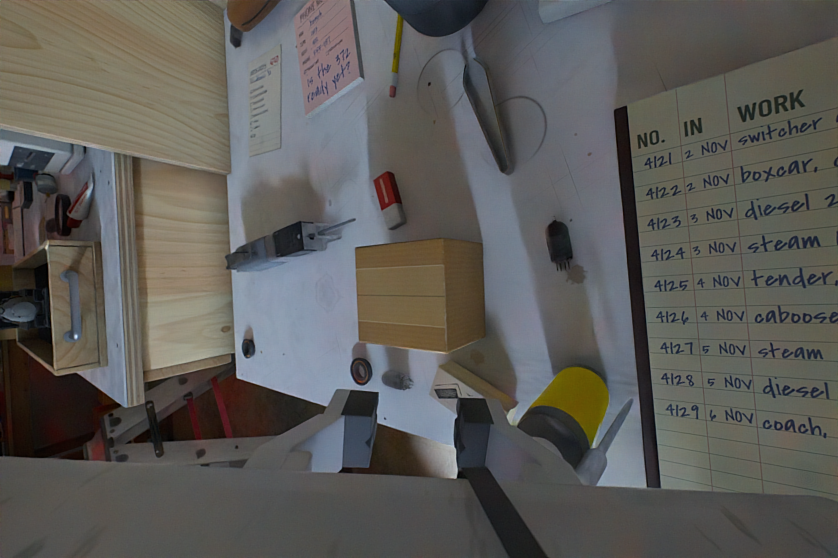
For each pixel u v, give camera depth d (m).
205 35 0.544
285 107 0.475
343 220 0.412
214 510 0.053
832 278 0.175
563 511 0.060
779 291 0.186
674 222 0.213
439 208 0.330
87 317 0.497
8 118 0.376
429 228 0.338
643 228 0.222
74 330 0.462
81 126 0.424
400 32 0.344
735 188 0.195
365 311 0.295
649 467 0.233
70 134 0.416
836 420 0.176
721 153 0.198
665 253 0.216
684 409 0.213
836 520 0.064
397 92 0.355
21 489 0.053
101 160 0.494
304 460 0.075
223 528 0.051
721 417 0.203
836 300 0.174
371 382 0.394
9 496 0.052
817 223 0.177
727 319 0.200
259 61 0.508
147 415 1.257
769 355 0.190
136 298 0.481
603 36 0.242
